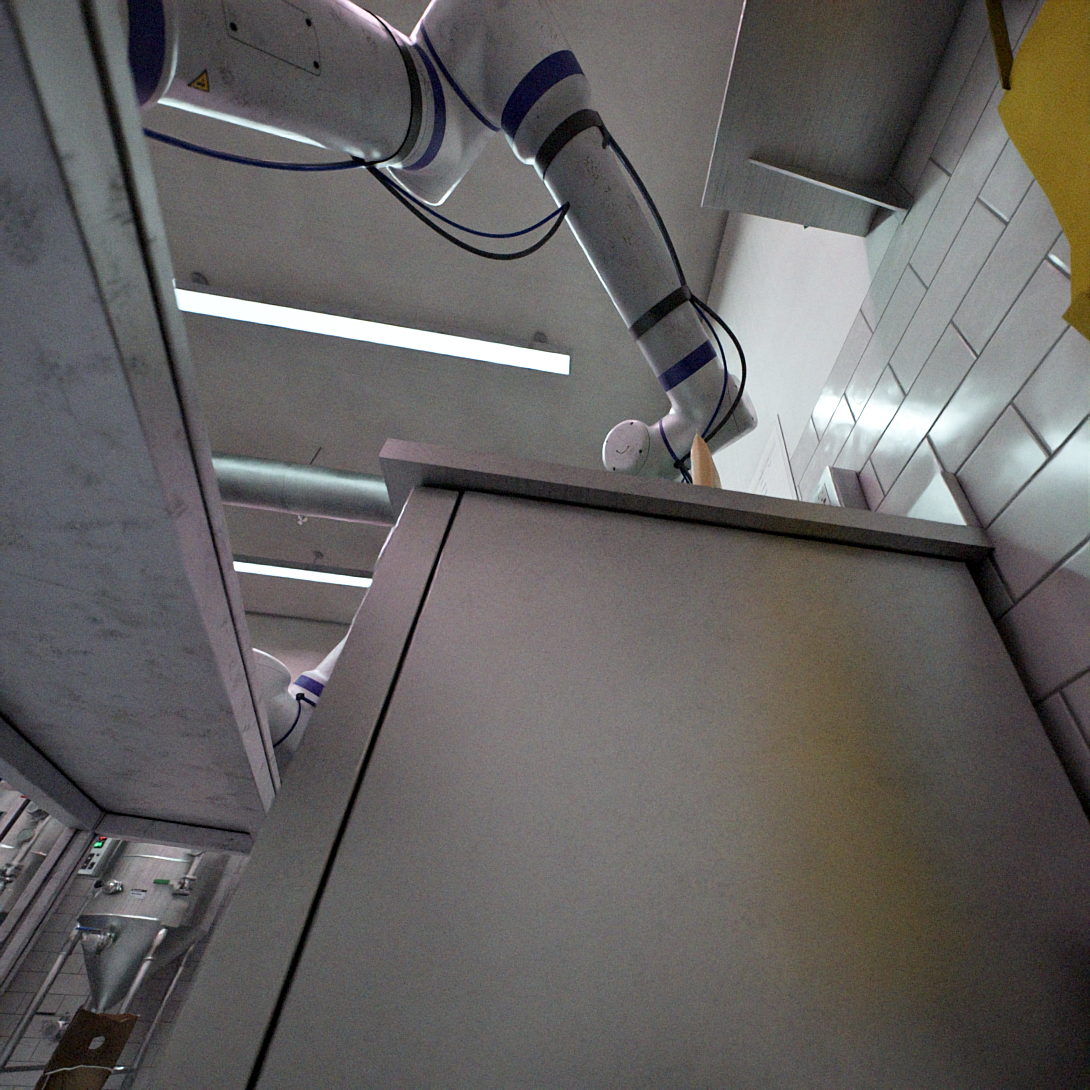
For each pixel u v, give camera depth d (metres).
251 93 0.492
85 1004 2.770
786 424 1.234
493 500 0.519
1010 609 0.530
